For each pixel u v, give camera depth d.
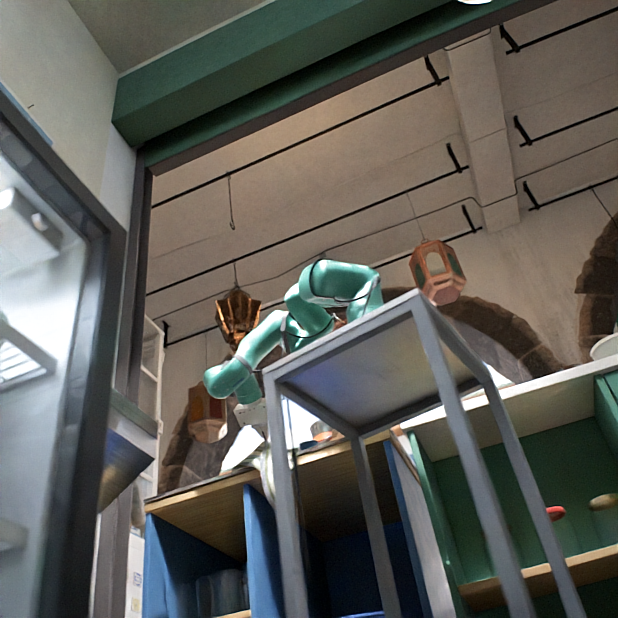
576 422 1.681
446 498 1.703
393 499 1.949
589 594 1.428
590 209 4.070
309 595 1.876
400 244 4.454
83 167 2.283
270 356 4.580
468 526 1.636
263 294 4.700
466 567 1.579
